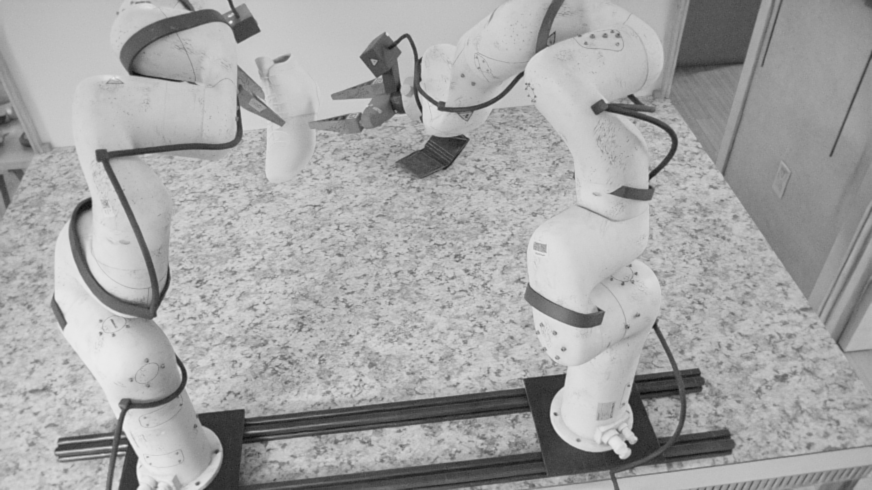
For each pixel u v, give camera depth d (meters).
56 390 1.250
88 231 0.859
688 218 1.535
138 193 0.780
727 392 1.205
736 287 1.382
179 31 0.847
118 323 0.884
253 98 1.240
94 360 0.872
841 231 2.089
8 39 1.612
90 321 0.892
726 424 1.159
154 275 0.756
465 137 1.689
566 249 0.819
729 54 3.684
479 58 0.946
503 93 1.021
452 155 1.689
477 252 1.477
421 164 1.690
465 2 1.677
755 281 1.392
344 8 1.654
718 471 1.102
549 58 0.795
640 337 0.957
